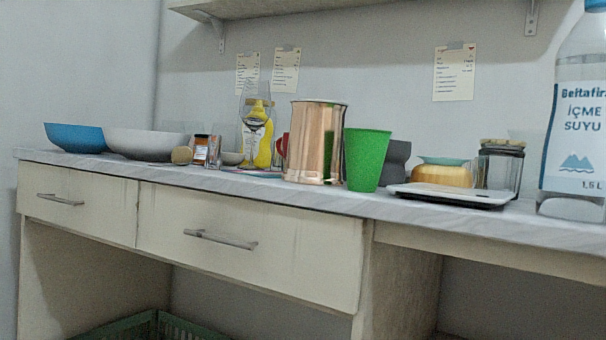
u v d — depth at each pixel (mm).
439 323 1159
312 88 1356
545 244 507
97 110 1540
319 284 682
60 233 1300
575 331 994
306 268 694
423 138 1174
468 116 1111
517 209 644
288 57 1401
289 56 1399
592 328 977
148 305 1626
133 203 922
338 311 698
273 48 1433
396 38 1209
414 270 896
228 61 1538
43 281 1272
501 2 1066
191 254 832
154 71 1734
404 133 1202
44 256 1266
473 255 587
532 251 549
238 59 1512
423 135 1174
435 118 1156
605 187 530
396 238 644
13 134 1312
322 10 1330
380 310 732
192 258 830
